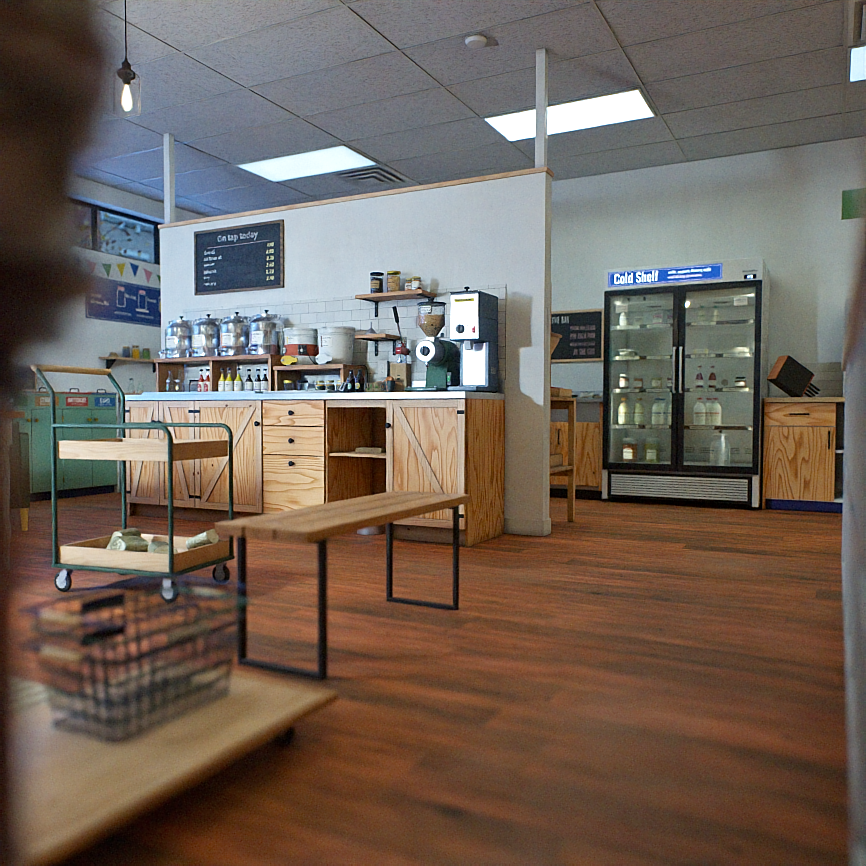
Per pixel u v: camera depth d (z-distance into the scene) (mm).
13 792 417
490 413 4741
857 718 1056
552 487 7023
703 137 6383
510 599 3235
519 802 1559
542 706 2065
